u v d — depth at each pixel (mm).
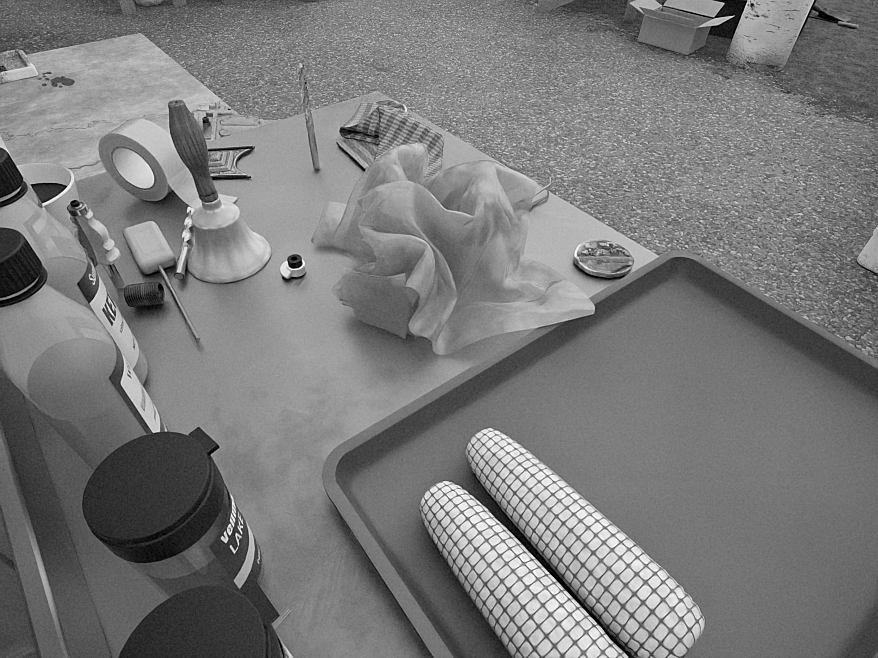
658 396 432
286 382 439
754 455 396
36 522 303
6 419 352
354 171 670
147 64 3202
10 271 248
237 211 513
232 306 499
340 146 706
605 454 394
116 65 3183
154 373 443
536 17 3958
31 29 3579
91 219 458
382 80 3104
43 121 2672
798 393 437
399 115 696
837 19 3998
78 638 271
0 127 2620
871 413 425
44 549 292
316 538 350
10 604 516
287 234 577
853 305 1847
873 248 1932
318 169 672
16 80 3007
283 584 330
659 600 281
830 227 2167
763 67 3300
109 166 592
